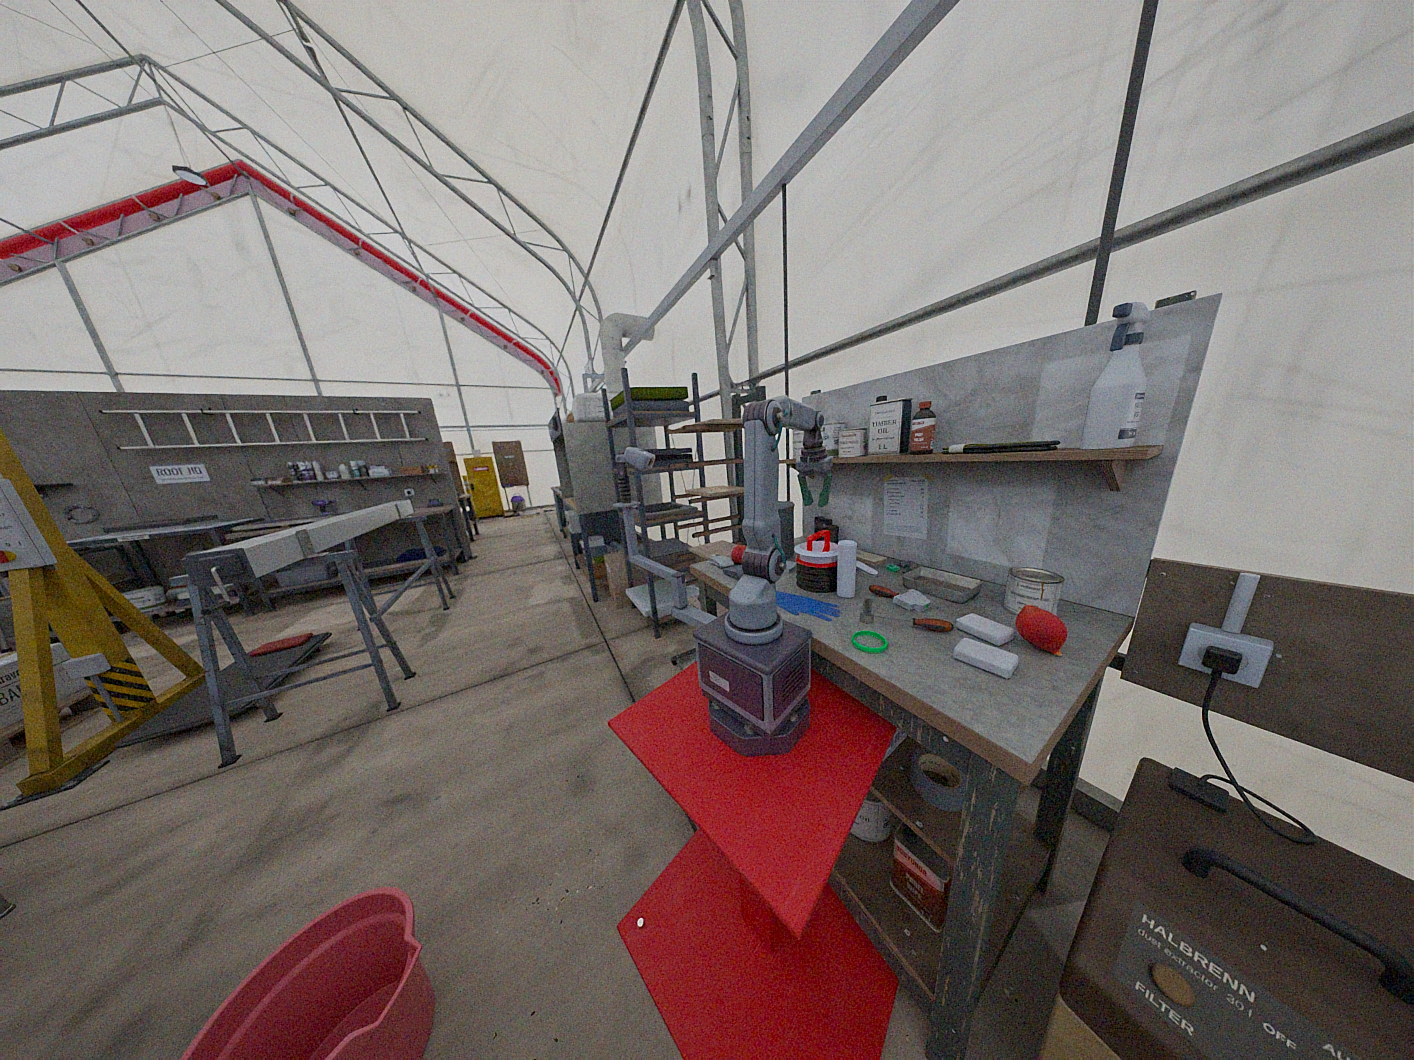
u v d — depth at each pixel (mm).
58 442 2977
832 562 921
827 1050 692
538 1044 731
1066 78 885
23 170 4826
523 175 3811
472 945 891
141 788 1439
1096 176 872
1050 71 906
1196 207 695
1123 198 842
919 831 654
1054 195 941
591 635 2442
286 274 6750
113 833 1256
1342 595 519
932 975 679
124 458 3164
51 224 5394
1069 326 959
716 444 2784
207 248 6223
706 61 1647
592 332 5629
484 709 1766
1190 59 735
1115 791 1051
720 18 1836
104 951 931
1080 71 863
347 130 4355
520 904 968
